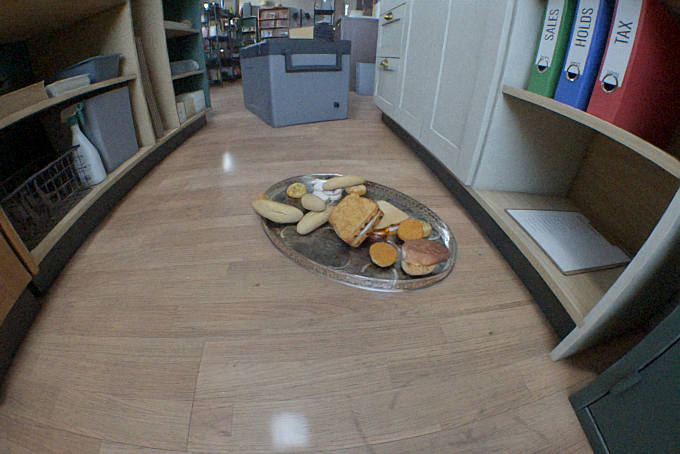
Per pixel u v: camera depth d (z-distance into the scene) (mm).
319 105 1407
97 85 505
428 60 730
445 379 382
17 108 267
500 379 379
